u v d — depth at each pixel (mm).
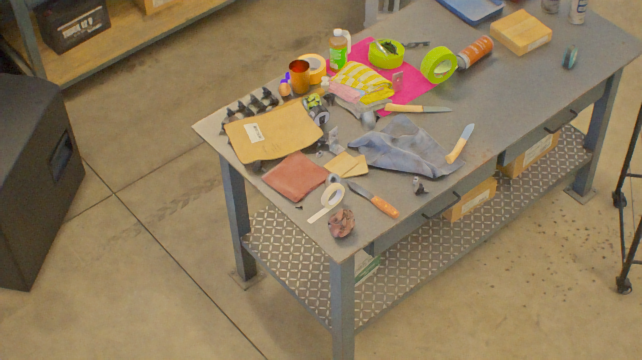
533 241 3948
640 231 3442
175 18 4692
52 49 4542
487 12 3580
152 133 4445
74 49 4548
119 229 4044
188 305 3764
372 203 2975
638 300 3724
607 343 3590
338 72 3357
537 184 3766
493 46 3435
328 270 3497
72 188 4122
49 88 3830
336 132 3105
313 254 3550
